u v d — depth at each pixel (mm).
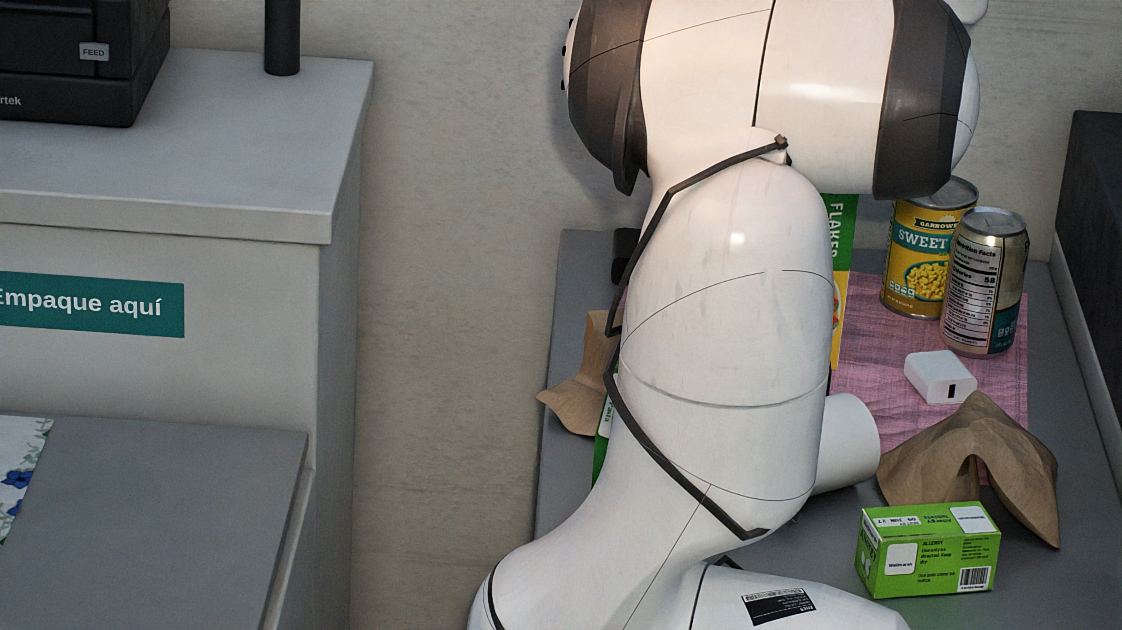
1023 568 1887
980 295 2144
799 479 1311
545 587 1367
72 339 2074
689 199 1252
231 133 2135
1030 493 1909
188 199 2013
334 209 2025
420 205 2392
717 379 1263
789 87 1279
